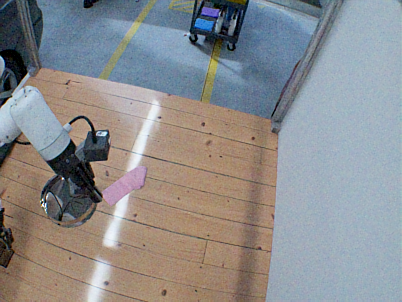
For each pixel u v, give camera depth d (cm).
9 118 50.3
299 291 68.1
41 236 89.3
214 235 101.4
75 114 122.2
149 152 117.2
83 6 330.2
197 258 95.5
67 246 89.5
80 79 134.8
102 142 55.4
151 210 103.2
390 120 49.0
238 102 266.8
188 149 121.0
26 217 91.8
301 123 104.5
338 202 63.5
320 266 62.3
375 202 48.4
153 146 119.1
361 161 57.5
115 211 100.5
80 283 83.1
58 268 84.2
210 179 114.5
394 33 49.9
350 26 73.6
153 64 279.6
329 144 76.6
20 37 191.7
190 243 98.3
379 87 54.9
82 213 97.4
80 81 134.0
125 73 266.8
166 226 100.6
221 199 110.2
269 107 269.8
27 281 78.6
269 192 115.0
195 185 111.9
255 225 105.9
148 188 108.1
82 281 83.6
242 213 108.0
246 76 290.4
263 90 282.3
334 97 79.2
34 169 103.5
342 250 55.1
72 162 55.7
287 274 79.8
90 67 265.5
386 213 43.8
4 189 95.8
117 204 102.2
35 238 88.3
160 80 267.8
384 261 39.9
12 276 78.0
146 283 87.6
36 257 84.5
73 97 127.5
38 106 48.4
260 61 309.9
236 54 309.9
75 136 115.7
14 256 82.4
